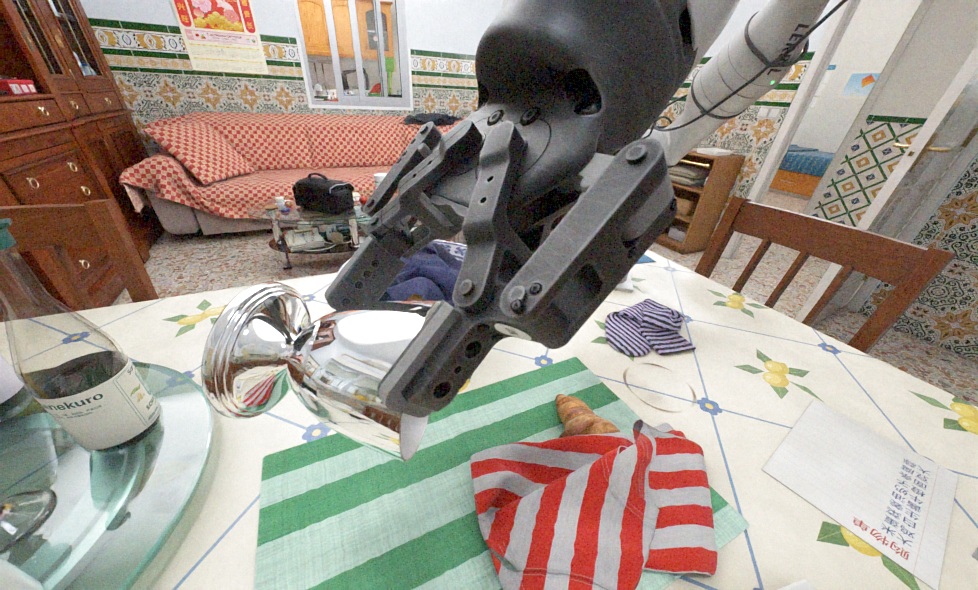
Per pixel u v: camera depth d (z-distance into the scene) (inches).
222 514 13.98
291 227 121.18
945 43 93.85
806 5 15.26
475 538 13.64
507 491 14.80
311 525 13.74
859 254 28.77
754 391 21.41
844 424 19.42
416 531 13.74
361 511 14.28
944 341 76.68
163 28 103.46
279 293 6.02
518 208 4.57
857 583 12.97
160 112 112.13
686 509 14.29
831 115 204.48
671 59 4.54
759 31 16.49
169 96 111.17
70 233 25.49
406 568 12.65
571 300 4.03
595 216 3.41
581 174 4.21
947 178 72.10
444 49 137.77
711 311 29.36
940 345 77.30
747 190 105.90
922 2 95.64
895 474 16.89
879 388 22.16
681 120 23.88
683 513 14.16
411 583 12.29
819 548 13.94
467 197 4.98
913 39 98.48
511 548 12.84
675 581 12.76
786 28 15.98
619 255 3.70
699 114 20.93
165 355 21.71
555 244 3.54
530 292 3.43
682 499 14.73
